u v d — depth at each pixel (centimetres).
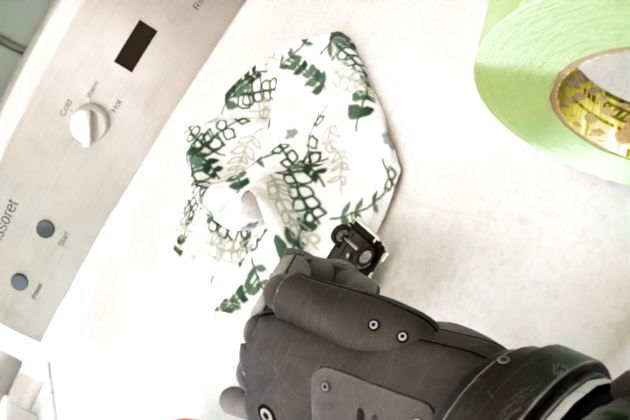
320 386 15.9
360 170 34.7
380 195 32.2
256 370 17.7
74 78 53.2
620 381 11.6
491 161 27.9
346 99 35.6
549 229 24.2
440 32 34.2
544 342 22.4
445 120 31.2
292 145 39.7
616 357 19.8
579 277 22.3
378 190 32.5
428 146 31.5
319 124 37.1
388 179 31.7
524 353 13.5
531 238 24.7
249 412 18.7
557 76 15.6
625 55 24.0
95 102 54.6
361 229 29.2
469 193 28.2
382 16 39.2
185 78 55.8
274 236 32.8
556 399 11.6
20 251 58.7
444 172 30.0
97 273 61.9
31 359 67.1
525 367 12.4
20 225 57.6
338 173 36.0
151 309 48.2
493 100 18.7
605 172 20.9
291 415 17.1
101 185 58.1
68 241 59.6
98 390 50.8
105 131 54.5
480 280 25.9
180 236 48.7
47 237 58.4
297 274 17.7
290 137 41.4
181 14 53.2
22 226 57.7
